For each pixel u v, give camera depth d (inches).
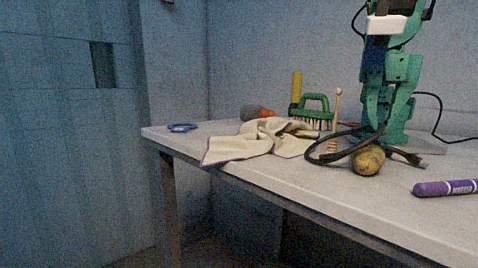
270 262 46.22
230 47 48.52
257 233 54.53
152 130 24.27
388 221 9.27
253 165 14.92
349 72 33.02
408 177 13.62
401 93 13.18
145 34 44.91
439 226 8.93
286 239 48.36
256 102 46.57
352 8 31.06
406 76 12.54
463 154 18.56
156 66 47.66
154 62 47.22
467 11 23.66
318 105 37.40
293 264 45.83
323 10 33.77
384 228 9.40
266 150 17.29
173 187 27.53
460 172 14.63
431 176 13.86
